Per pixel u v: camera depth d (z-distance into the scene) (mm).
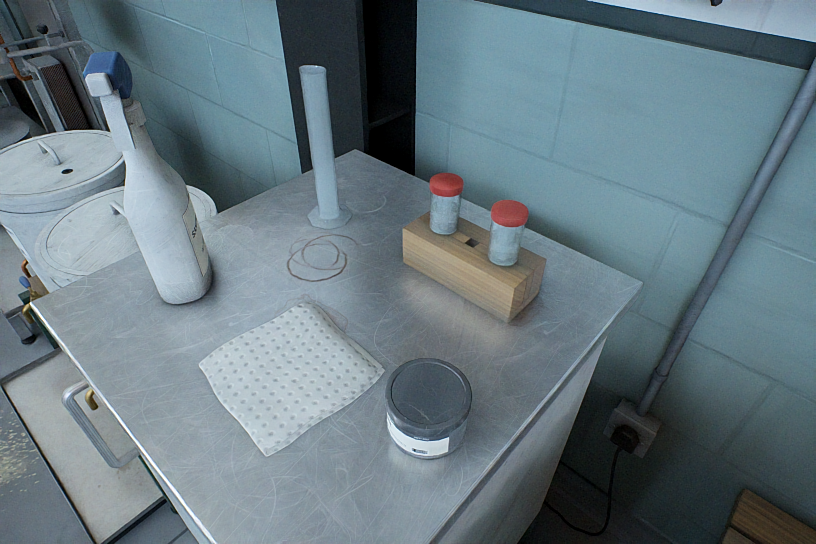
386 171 875
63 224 1068
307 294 639
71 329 592
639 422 990
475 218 768
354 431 492
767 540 835
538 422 620
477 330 594
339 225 753
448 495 445
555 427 735
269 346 564
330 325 590
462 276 616
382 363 556
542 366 554
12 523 1285
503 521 761
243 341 569
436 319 607
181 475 458
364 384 528
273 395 516
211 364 545
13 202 1154
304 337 575
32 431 1444
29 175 1221
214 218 765
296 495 444
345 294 640
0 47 1345
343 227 749
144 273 669
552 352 569
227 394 516
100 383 534
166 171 559
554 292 644
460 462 468
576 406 799
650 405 977
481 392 528
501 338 585
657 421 992
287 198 808
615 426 1029
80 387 659
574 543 1254
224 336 585
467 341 581
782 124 616
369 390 529
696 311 809
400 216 771
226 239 726
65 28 1428
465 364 556
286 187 834
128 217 547
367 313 614
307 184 841
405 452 473
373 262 688
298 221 760
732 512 880
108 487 1321
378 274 669
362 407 513
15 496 1337
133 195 536
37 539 1256
